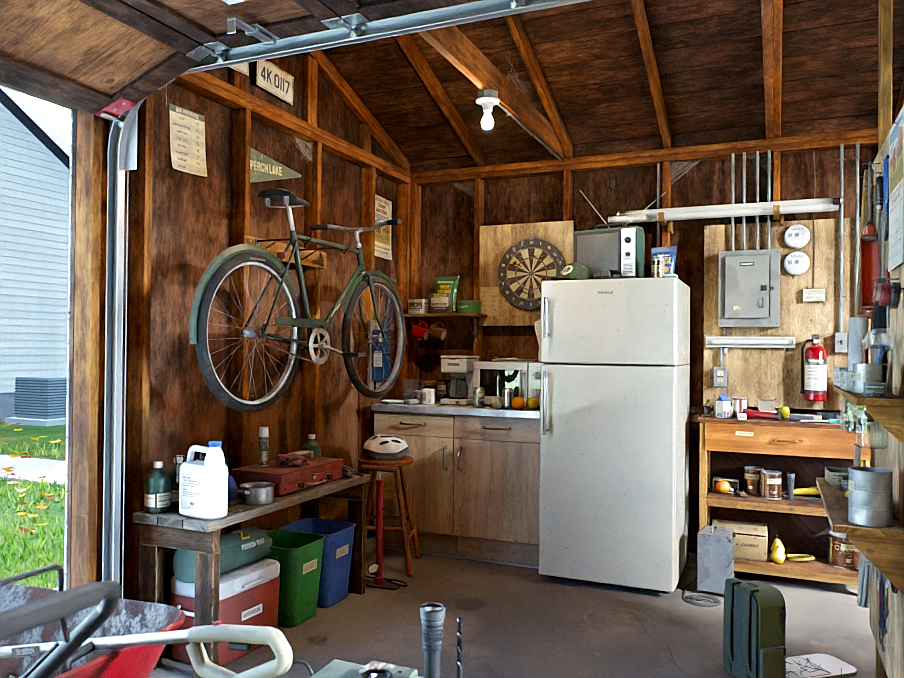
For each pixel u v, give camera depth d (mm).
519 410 4193
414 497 4456
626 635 3235
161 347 3168
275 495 3228
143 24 2305
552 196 4818
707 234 4329
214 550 2745
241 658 2959
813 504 3823
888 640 2146
